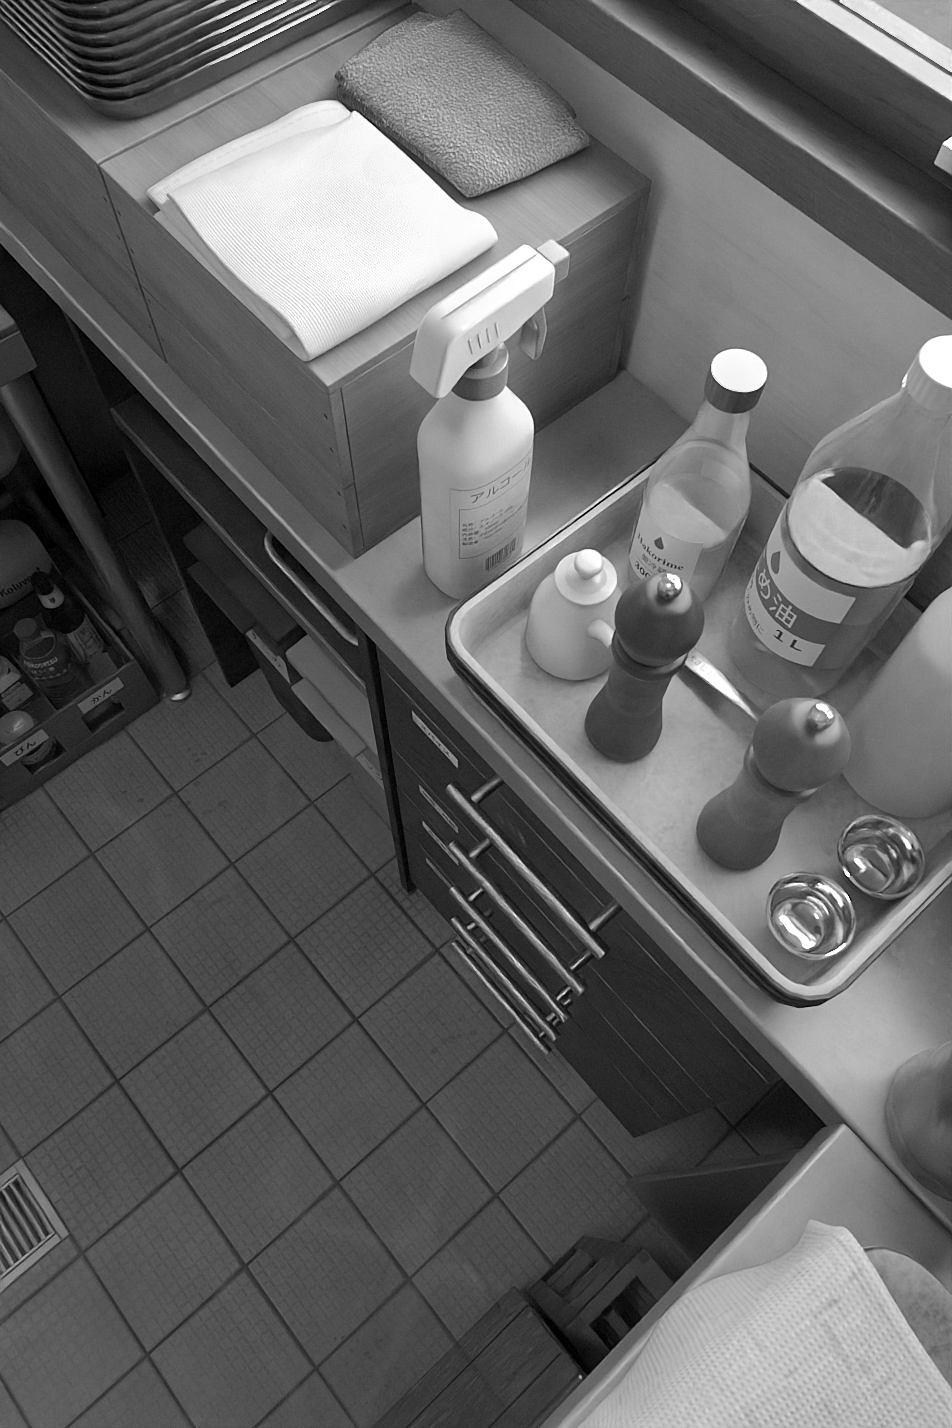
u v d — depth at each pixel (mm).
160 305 761
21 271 1474
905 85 554
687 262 726
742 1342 467
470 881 1171
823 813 670
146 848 1608
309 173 654
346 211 642
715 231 689
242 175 647
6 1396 1310
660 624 537
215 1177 1417
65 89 709
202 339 732
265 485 795
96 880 1586
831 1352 461
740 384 558
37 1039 1488
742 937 589
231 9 676
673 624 537
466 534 677
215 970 1532
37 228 899
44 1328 1341
